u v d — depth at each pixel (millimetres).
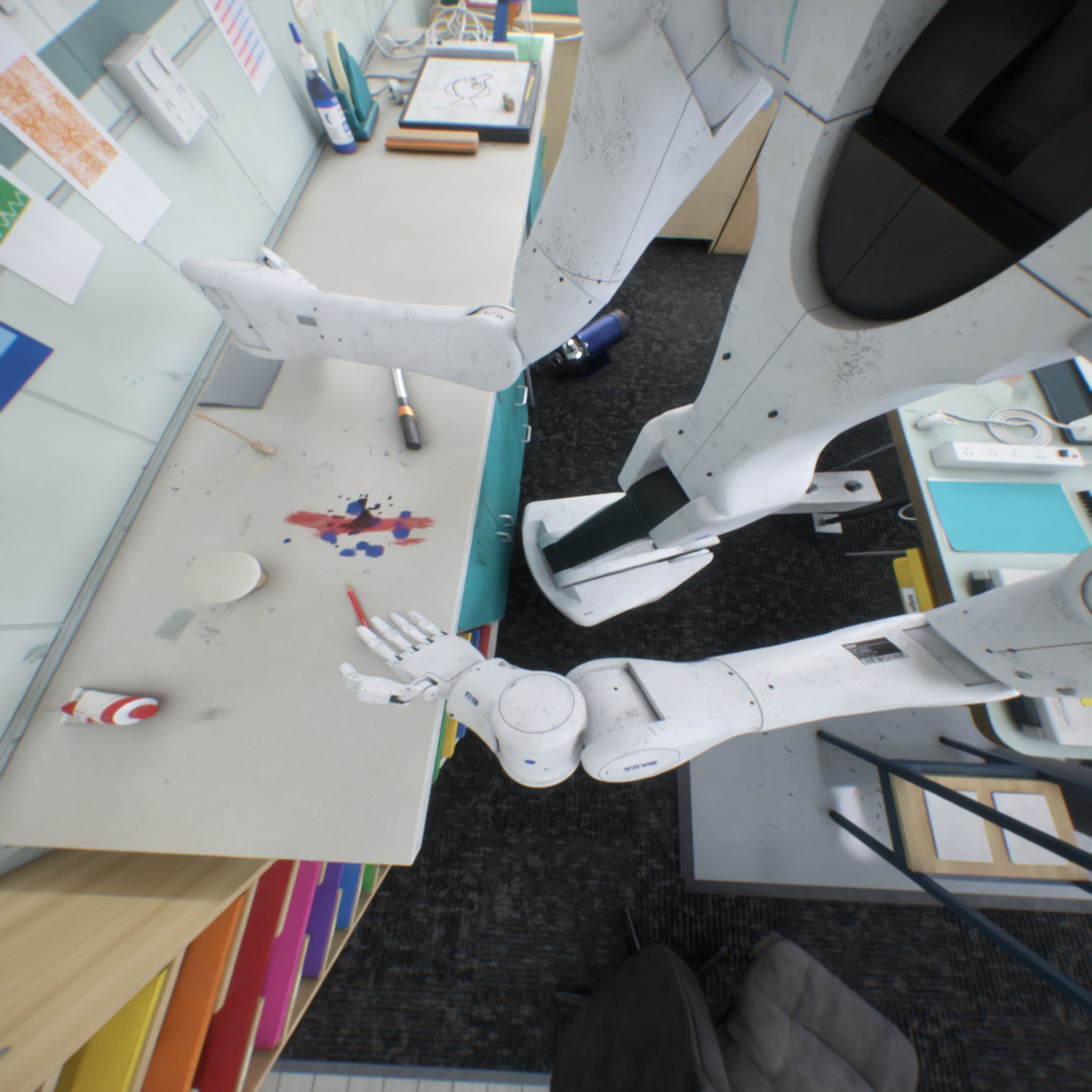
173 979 324
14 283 366
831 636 284
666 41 152
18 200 364
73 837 368
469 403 559
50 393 399
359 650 433
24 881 386
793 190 144
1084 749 505
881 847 880
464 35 937
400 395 536
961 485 643
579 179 208
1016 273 99
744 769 1067
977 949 939
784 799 1043
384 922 940
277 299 320
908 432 682
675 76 163
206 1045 423
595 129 187
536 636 1190
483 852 993
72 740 397
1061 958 935
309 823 375
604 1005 740
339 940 637
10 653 386
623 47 158
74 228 406
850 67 112
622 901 961
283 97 668
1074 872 803
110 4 420
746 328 200
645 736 208
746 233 1741
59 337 402
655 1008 674
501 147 793
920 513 640
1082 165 92
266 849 367
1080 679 164
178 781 386
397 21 1028
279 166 673
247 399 551
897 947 938
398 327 323
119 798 380
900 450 688
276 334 348
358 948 922
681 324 1674
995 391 719
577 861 989
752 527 1333
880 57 111
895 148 119
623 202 212
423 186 742
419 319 313
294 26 615
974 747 1021
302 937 520
